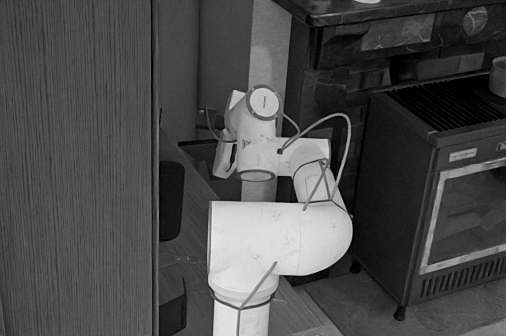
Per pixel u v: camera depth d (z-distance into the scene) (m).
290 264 1.285
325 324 2.762
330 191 1.434
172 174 2.314
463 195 2.879
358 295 2.894
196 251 2.040
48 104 1.049
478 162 2.527
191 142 1.932
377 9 2.292
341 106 2.623
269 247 1.271
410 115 2.497
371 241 2.817
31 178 1.091
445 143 2.396
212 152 1.976
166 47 2.786
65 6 0.994
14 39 0.986
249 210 1.291
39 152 1.077
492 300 2.912
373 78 3.113
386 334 2.728
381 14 2.305
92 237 1.183
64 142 1.086
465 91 2.691
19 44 0.992
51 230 1.146
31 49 1.002
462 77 2.776
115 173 1.146
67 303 1.222
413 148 2.500
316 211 1.305
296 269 1.294
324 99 2.578
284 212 1.292
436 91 2.661
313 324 1.833
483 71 2.818
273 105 1.692
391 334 2.730
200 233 2.106
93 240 1.186
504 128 2.480
